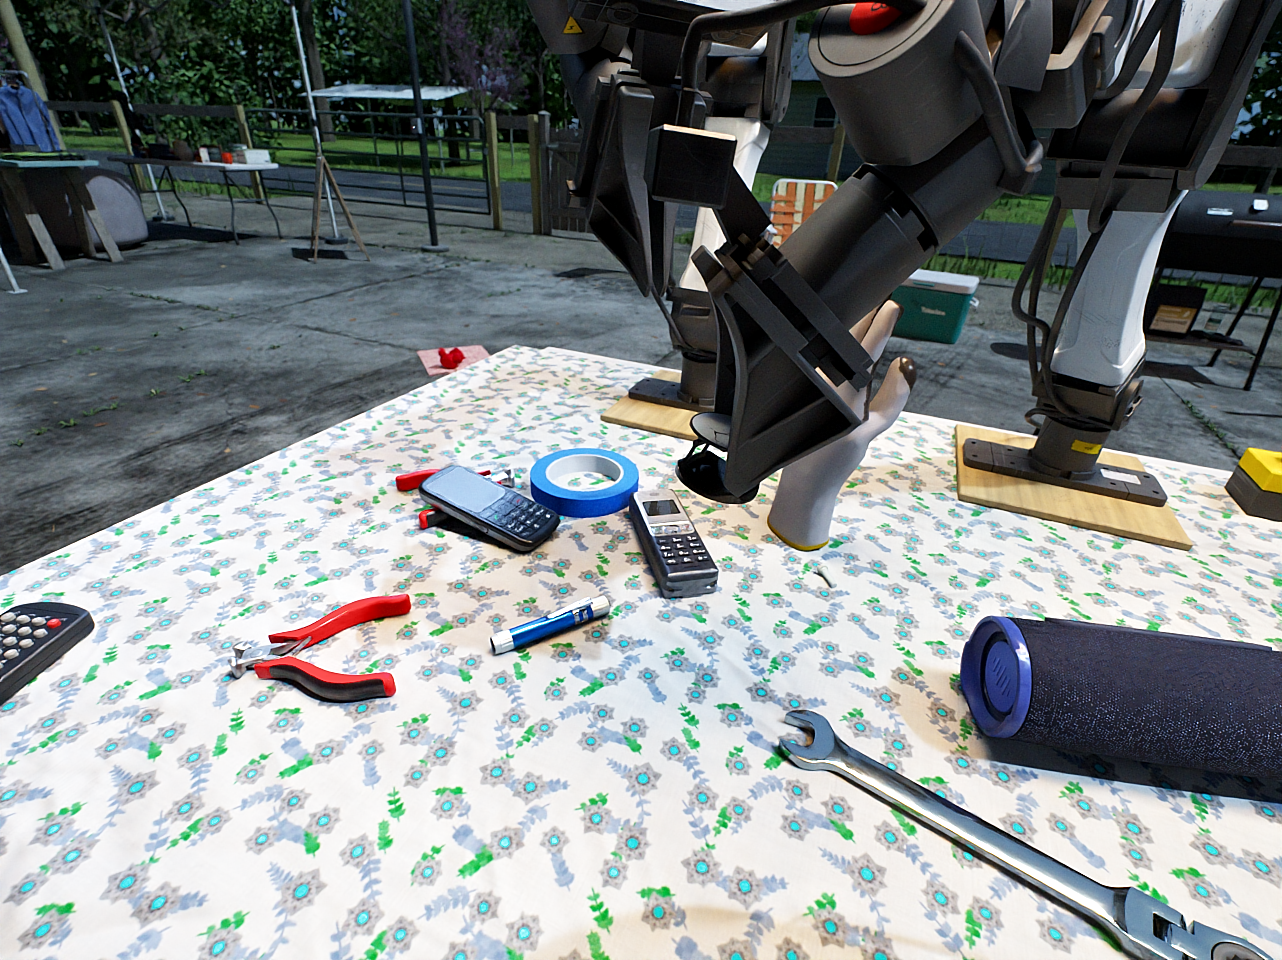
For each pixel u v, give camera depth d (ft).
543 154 23.867
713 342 2.453
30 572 1.612
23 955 0.878
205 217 25.898
